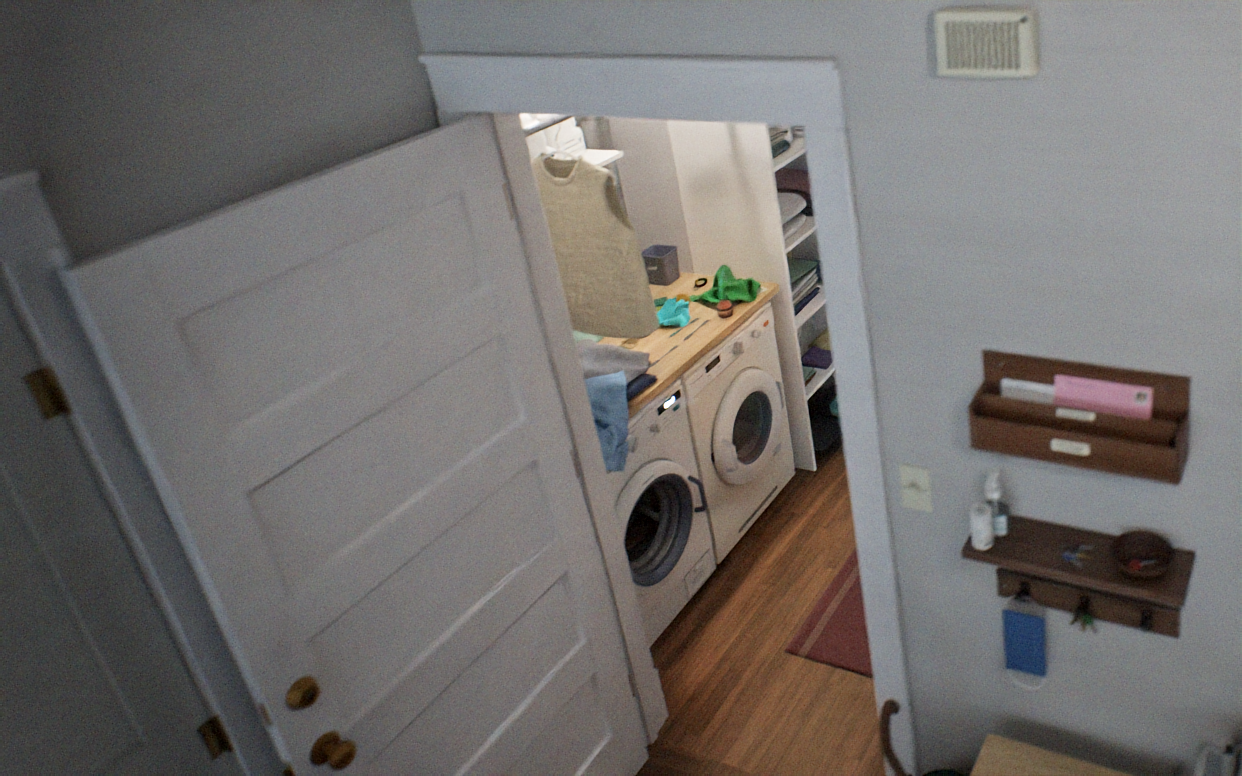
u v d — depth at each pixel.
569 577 2.635
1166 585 1.870
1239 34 1.542
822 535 3.929
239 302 1.787
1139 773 2.246
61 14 1.622
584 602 2.696
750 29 1.891
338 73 2.074
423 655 2.223
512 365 2.386
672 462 3.403
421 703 2.223
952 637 2.315
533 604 2.534
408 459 2.148
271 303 1.841
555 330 2.547
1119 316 1.816
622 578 2.901
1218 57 1.568
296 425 1.895
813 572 3.738
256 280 1.801
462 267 2.237
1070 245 1.799
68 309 1.653
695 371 3.536
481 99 2.218
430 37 2.233
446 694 2.299
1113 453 1.817
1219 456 1.846
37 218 1.600
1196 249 1.706
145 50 1.739
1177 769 2.195
